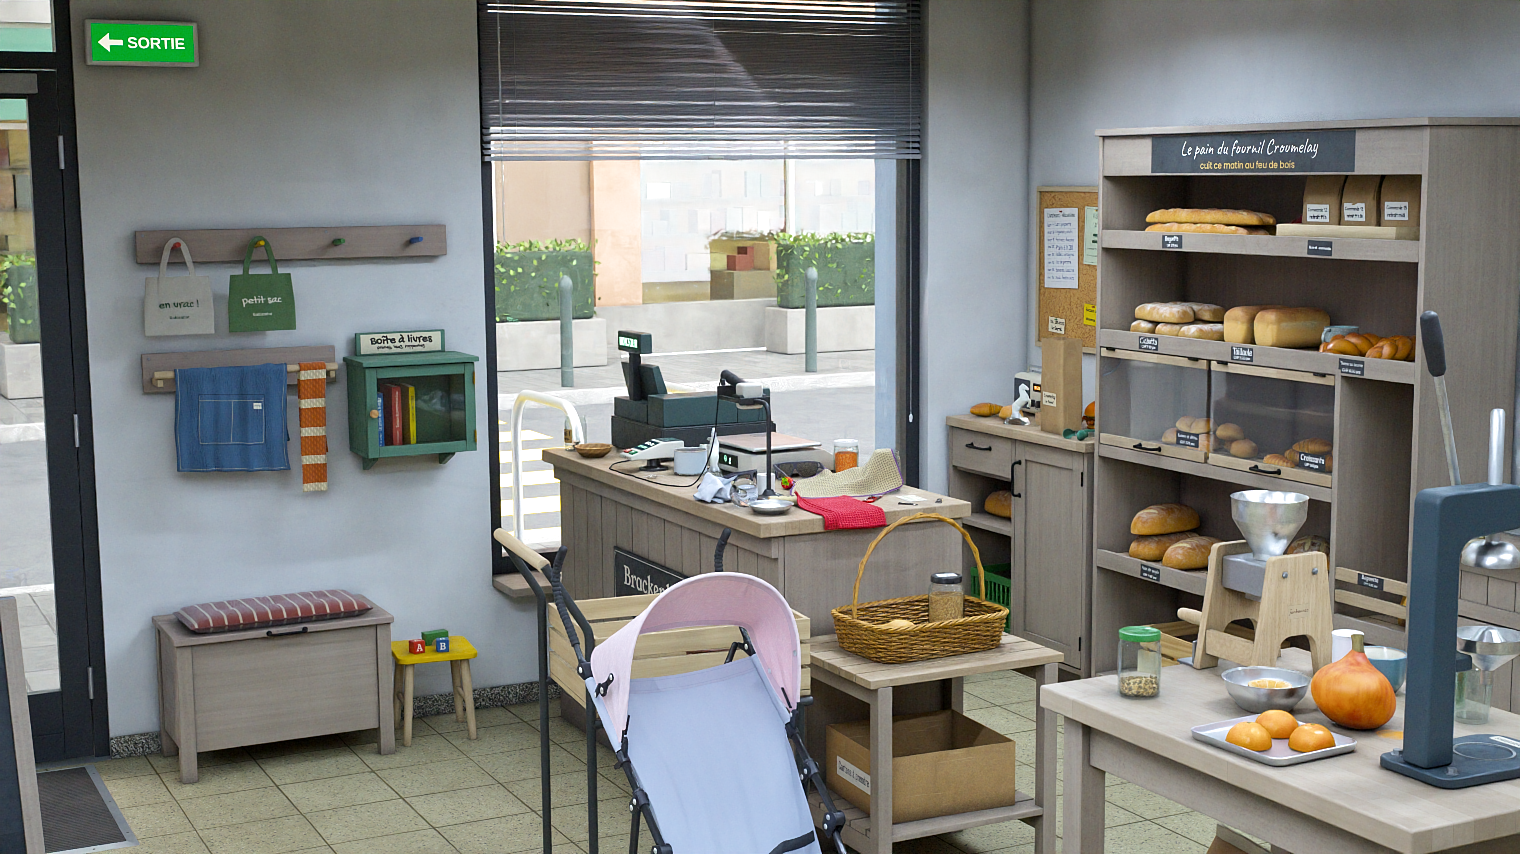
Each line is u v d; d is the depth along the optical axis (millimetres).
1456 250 5309
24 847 4479
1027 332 7599
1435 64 5674
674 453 5900
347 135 6316
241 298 6135
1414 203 5462
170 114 6059
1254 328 6016
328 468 6414
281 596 6201
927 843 5354
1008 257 7524
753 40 6961
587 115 6719
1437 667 2941
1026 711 6651
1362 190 5632
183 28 6003
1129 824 5495
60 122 5936
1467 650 2989
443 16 6414
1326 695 3209
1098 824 3516
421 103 6414
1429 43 5689
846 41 7121
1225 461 6042
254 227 6215
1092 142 7149
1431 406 5334
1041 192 7431
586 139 6709
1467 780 2926
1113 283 6564
